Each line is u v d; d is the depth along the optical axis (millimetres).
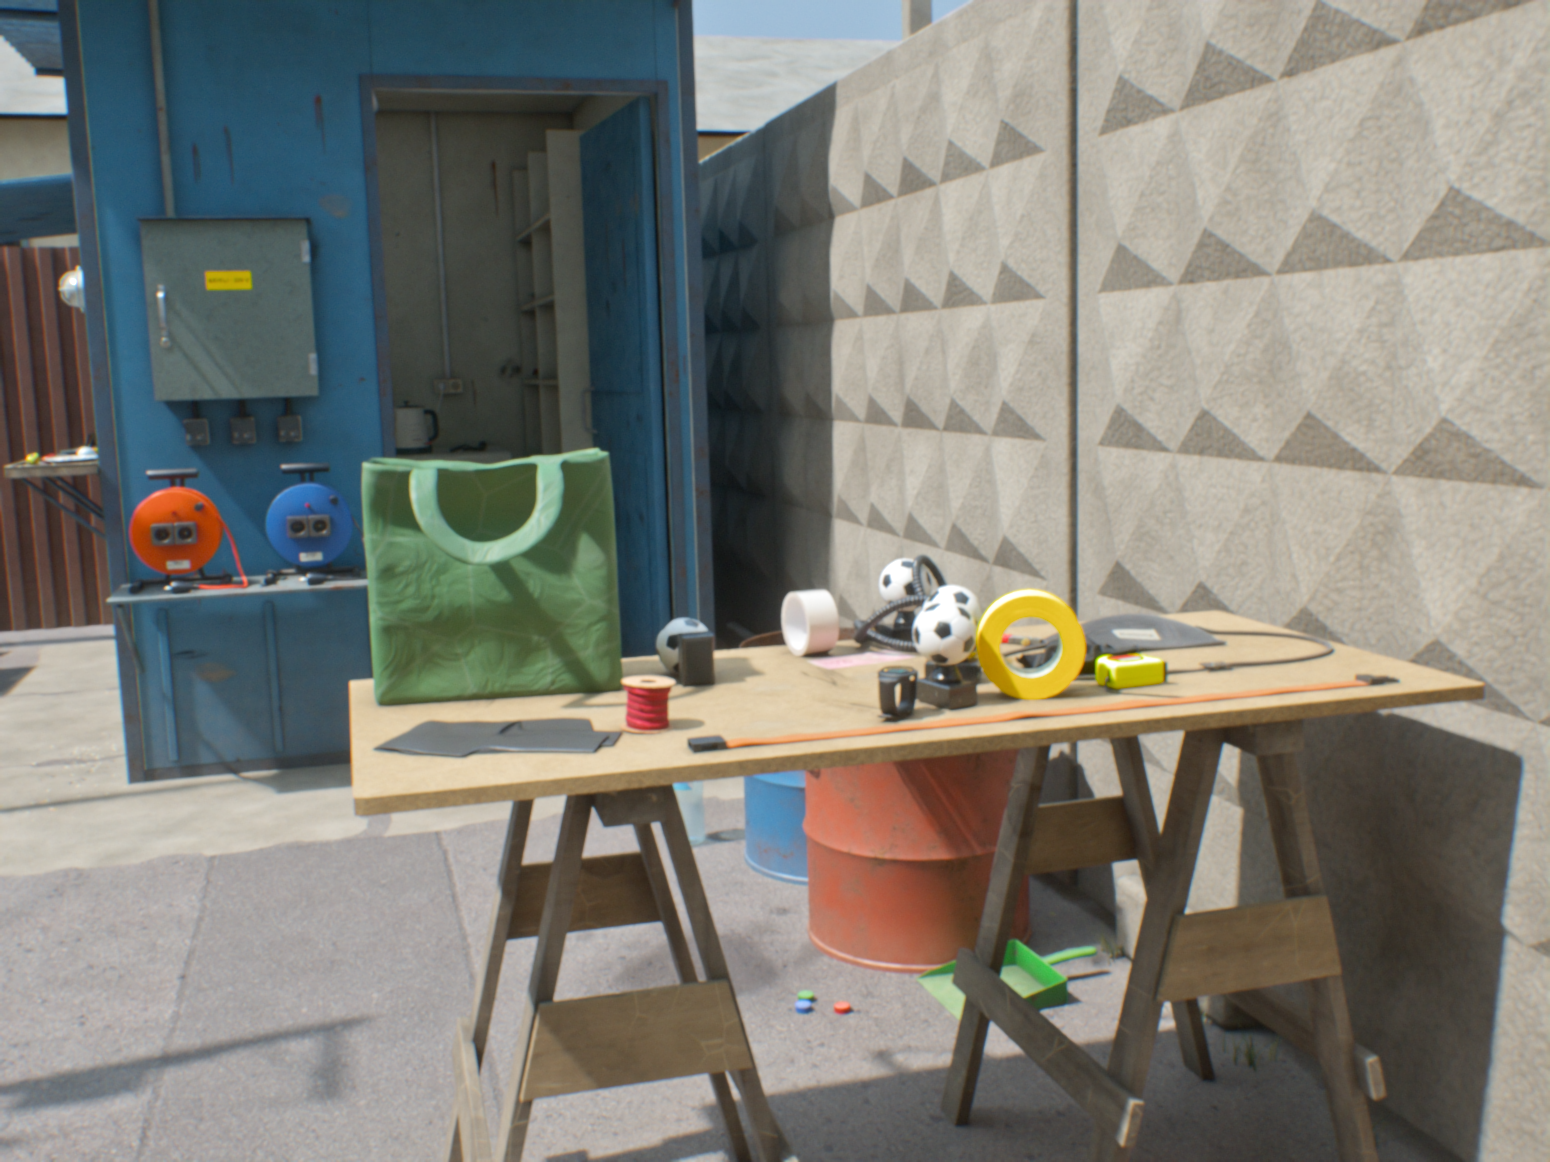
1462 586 2024
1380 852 2260
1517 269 1918
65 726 5250
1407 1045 2230
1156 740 2861
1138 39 2731
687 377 4771
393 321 6574
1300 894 1997
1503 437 1946
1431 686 1917
